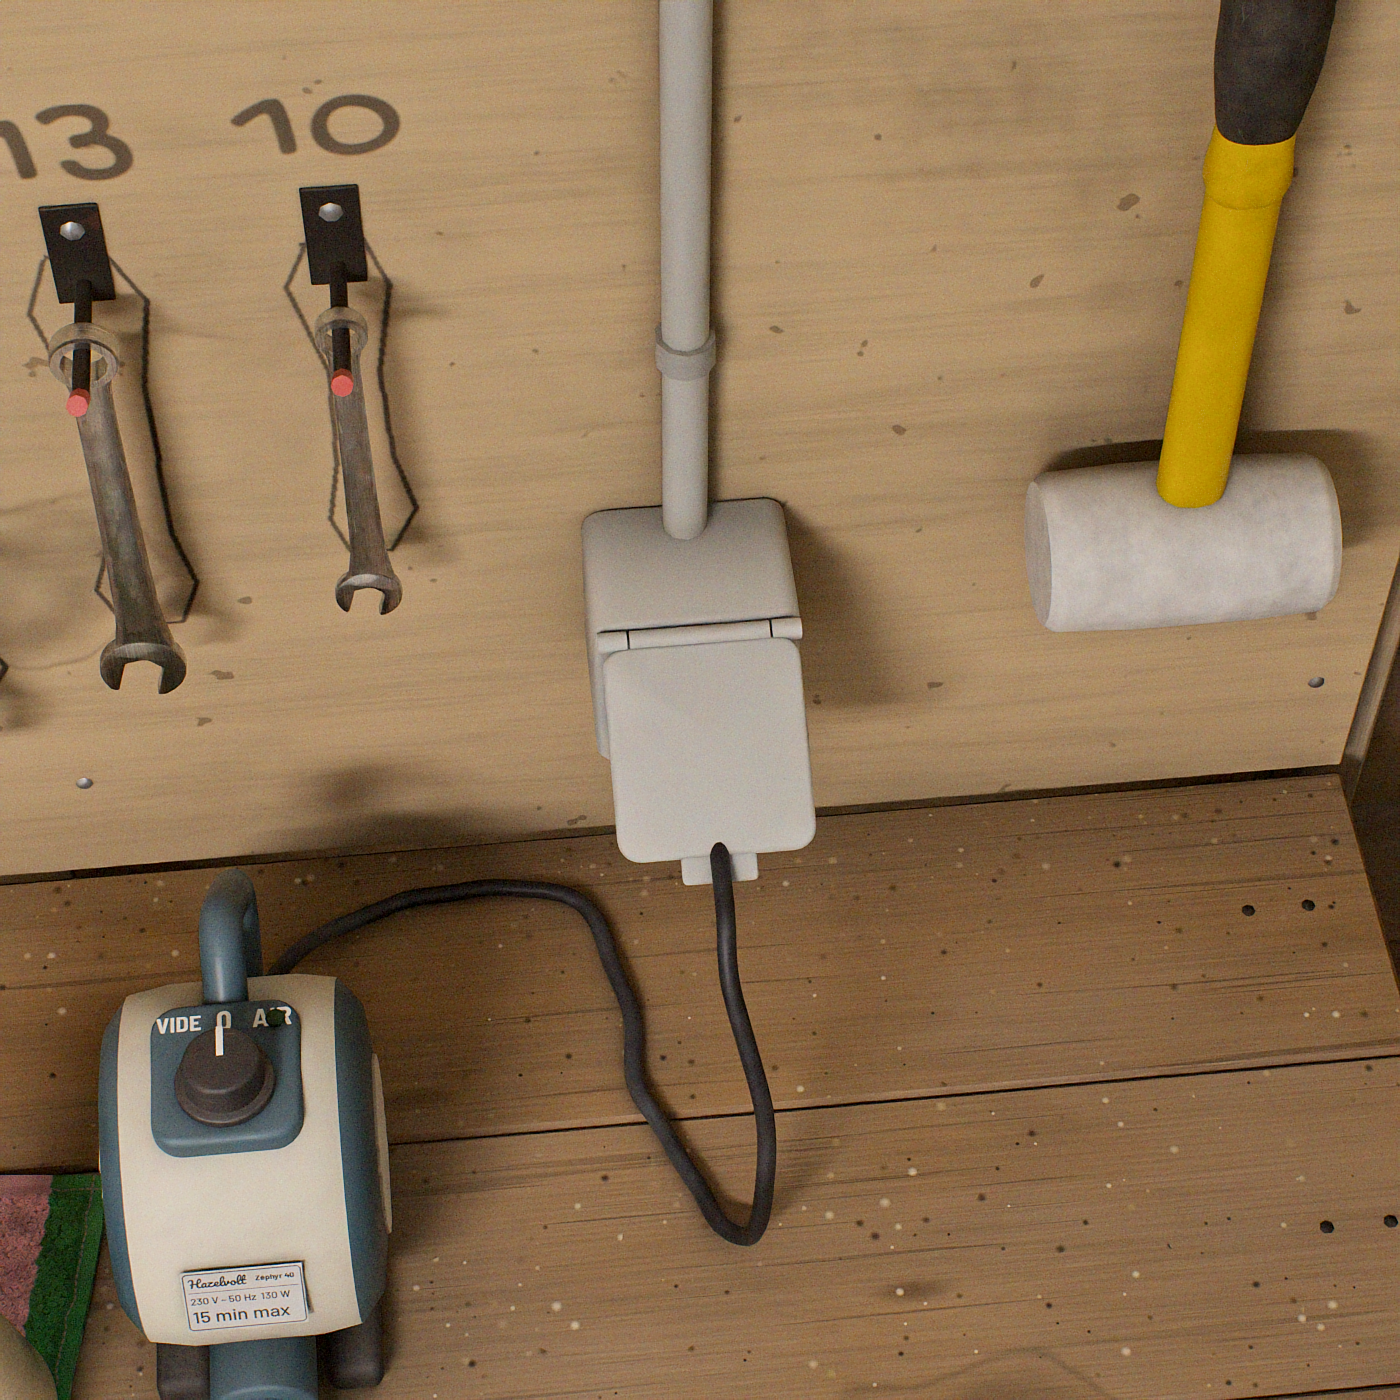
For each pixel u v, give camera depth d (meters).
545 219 1.008
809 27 0.955
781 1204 1.183
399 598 1.092
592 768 1.250
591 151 0.987
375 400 1.068
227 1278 1.051
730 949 1.071
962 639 1.207
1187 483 1.071
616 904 1.262
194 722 1.201
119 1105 1.053
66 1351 1.143
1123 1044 1.224
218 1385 1.090
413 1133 1.202
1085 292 1.060
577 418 1.085
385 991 1.239
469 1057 1.221
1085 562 1.078
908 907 1.261
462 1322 1.155
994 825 1.285
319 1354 1.148
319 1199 1.048
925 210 1.022
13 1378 1.077
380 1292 1.094
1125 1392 1.139
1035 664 1.224
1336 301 1.076
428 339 1.047
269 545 1.122
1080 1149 1.197
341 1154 1.050
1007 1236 1.175
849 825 1.285
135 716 1.194
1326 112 1.005
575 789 1.261
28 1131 1.202
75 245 0.995
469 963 1.246
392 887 1.267
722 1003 1.235
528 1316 1.157
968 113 0.990
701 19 0.926
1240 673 1.242
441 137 0.976
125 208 0.986
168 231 0.996
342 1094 1.058
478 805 1.263
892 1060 1.220
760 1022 1.230
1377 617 1.222
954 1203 1.184
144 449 1.076
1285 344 1.091
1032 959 1.247
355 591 1.148
